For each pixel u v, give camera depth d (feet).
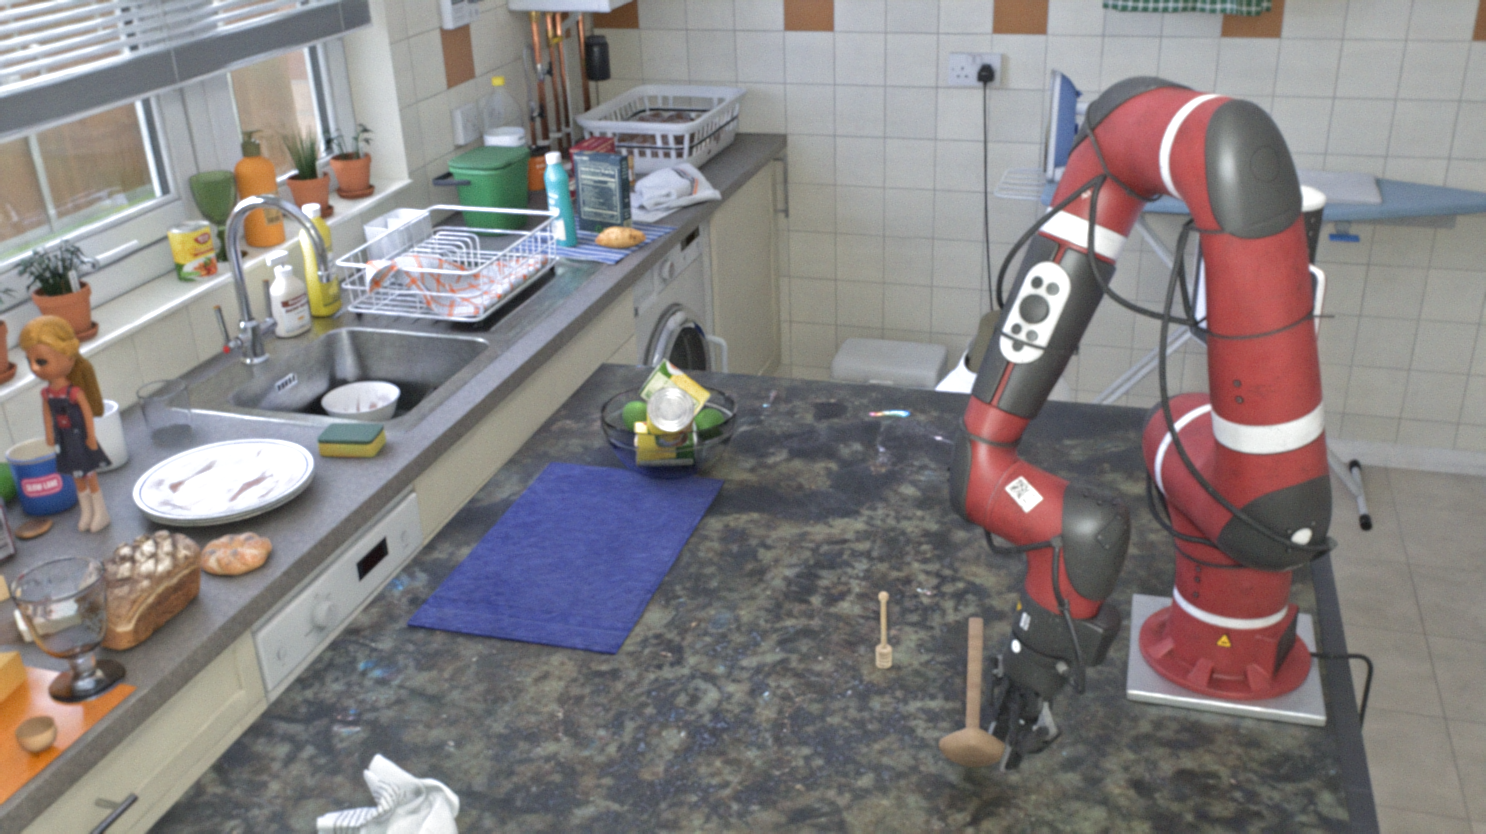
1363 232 12.314
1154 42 12.178
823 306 14.238
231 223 8.170
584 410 8.377
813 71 13.227
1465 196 11.183
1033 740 4.860
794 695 5.697
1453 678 10.065
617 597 6.410
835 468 7.551
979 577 6.476
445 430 7.575
